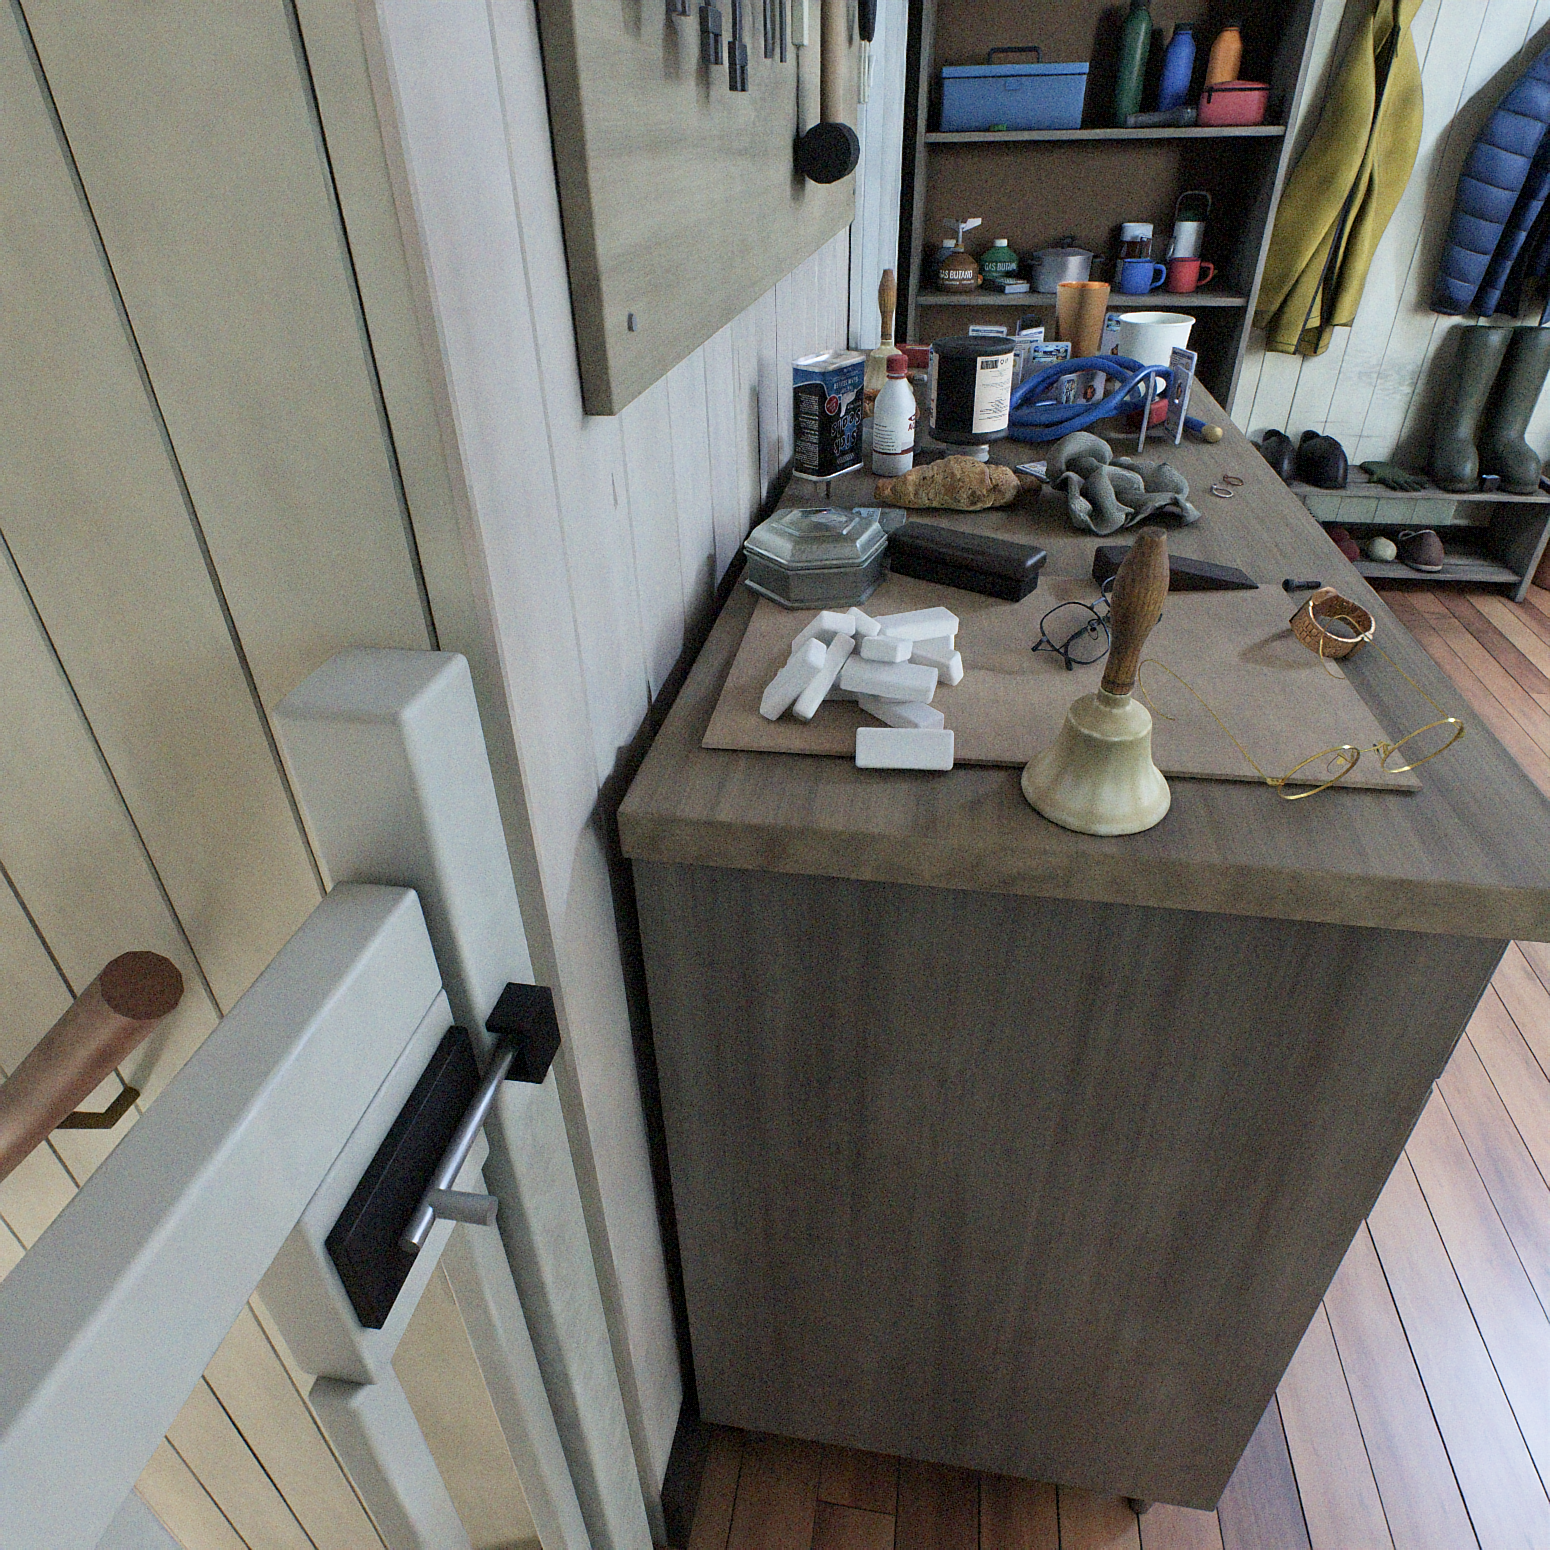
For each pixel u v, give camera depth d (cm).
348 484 42.4
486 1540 107.7
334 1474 104.7
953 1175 72.3
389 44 33.4
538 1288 60.5
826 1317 85.7
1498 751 60.8
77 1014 54.8
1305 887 52.2
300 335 39.2
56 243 38.9
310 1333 40.8
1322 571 85.1
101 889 59.6
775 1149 74.2
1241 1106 63.7
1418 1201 129.7
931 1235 76.7
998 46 259.1
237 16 33.6
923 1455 96.2
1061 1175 70.3
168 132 36.0
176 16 33.9
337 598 45.6
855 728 63.5
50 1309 27.4
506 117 42.0
